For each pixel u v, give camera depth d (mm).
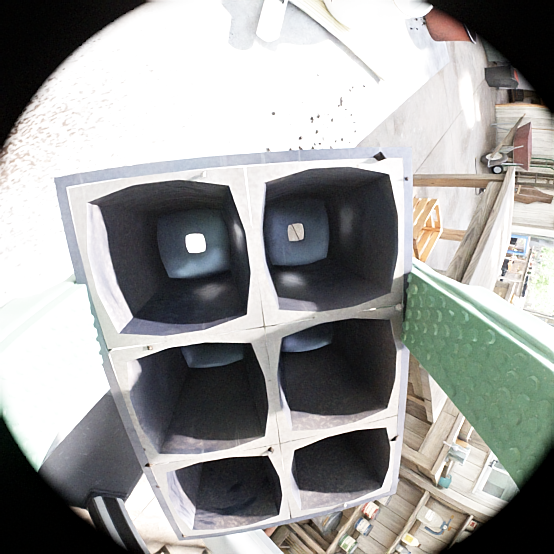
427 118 2303
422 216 1680
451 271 1163
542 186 3723
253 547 467
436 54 434
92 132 152
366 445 118
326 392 107
